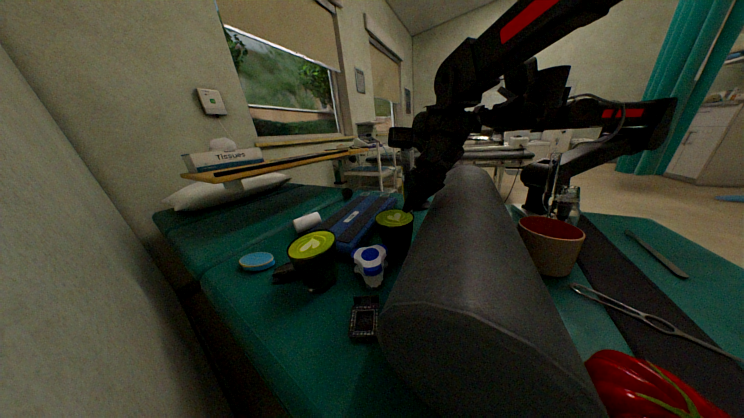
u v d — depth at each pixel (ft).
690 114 4.950
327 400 0.556
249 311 0.892
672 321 0.653
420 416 0.504
